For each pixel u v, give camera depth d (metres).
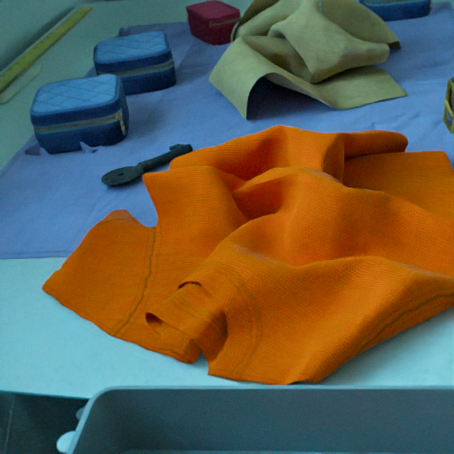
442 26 1.004
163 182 0.581
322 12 0.827
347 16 0.864
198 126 0.791
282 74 0.749
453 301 0.470
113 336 0.492
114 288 0.539
